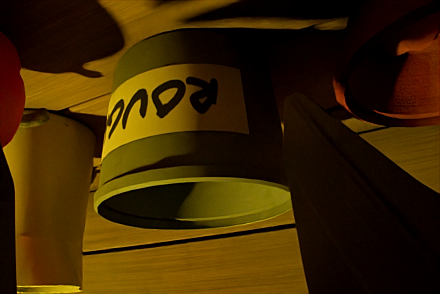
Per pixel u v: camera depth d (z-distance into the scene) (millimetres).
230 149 207
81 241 330
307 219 61
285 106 66
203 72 224
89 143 348
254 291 395
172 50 232
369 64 251
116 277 471
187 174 196
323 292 57
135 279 458
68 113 328
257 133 221
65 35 236
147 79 228
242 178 201
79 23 227
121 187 206
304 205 61
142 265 460
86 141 344
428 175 355
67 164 320
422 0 155
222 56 233
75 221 320
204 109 214
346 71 197
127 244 478
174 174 197
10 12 212
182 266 437
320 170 53
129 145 216
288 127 65
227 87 224
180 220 311
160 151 206
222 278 413
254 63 247
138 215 293
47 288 354
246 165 208
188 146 205
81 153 335
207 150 204
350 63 191
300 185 62
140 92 226
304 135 58
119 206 278
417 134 370
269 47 261
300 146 60
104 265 483
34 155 305
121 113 230
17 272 275
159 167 202
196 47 232
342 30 247
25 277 274
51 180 307
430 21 219
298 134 60
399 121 262
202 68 225
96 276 484
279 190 278
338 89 214
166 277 442
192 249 438
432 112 260
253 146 215
